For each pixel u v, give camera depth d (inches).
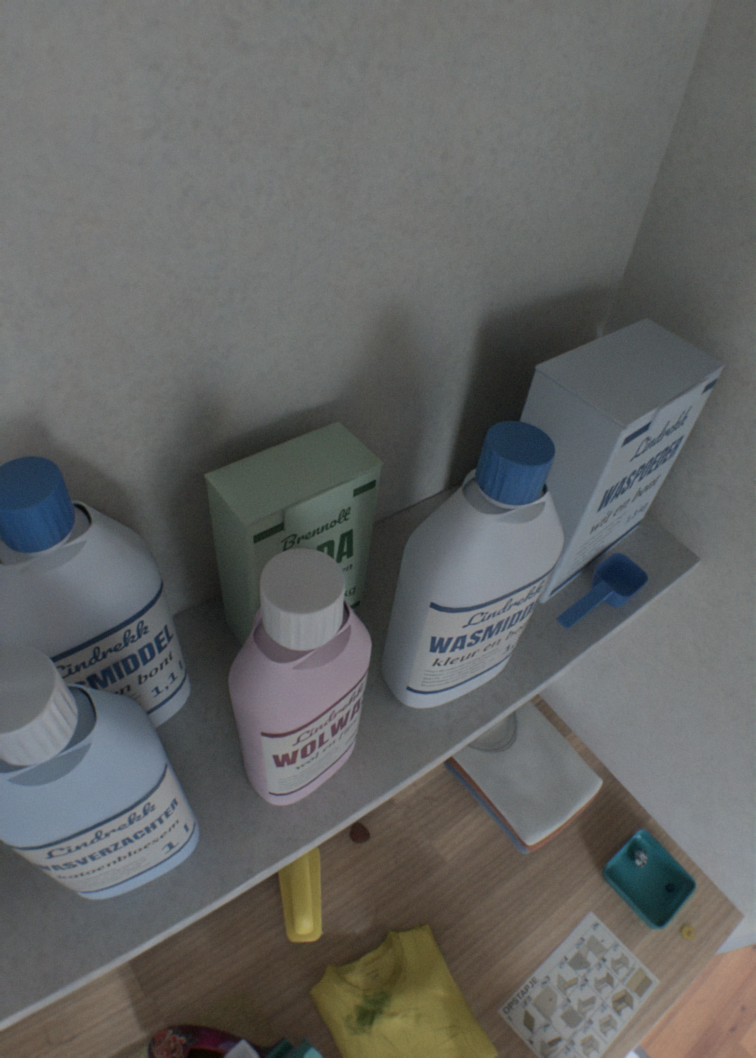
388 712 21.13
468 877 34.88
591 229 22.90
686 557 27.66
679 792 35.35
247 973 30.05
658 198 23.45
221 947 30.83
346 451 18.87
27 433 14.65
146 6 10.08
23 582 13.23
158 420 16.96
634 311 26.66
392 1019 28.32
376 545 26.33
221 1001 28.80
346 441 19.19
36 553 13.19
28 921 15.12
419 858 35.46
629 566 25.70
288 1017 28.72
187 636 22.36
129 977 29.05
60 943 14.88
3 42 9.10
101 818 12.08
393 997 29.14
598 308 26.95
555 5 15.10
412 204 17.25
